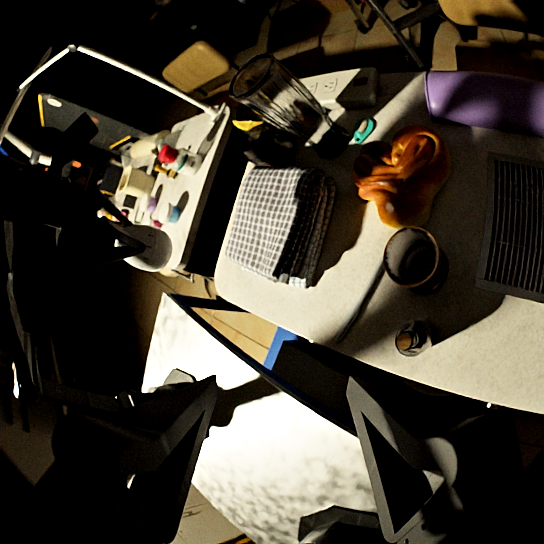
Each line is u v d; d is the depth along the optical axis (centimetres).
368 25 135.5
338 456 33.9
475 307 26.8
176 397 8.0
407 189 32.0
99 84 517.8
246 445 45.6
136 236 32.1
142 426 5.7
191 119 88.0
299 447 38.7
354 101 42.8
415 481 5.6
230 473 46.0
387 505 5.0
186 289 200.5
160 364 70.9
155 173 96.4
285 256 39.7
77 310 347.2
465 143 30.9
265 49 215.9
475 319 26.4
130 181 86.5
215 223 77.1
